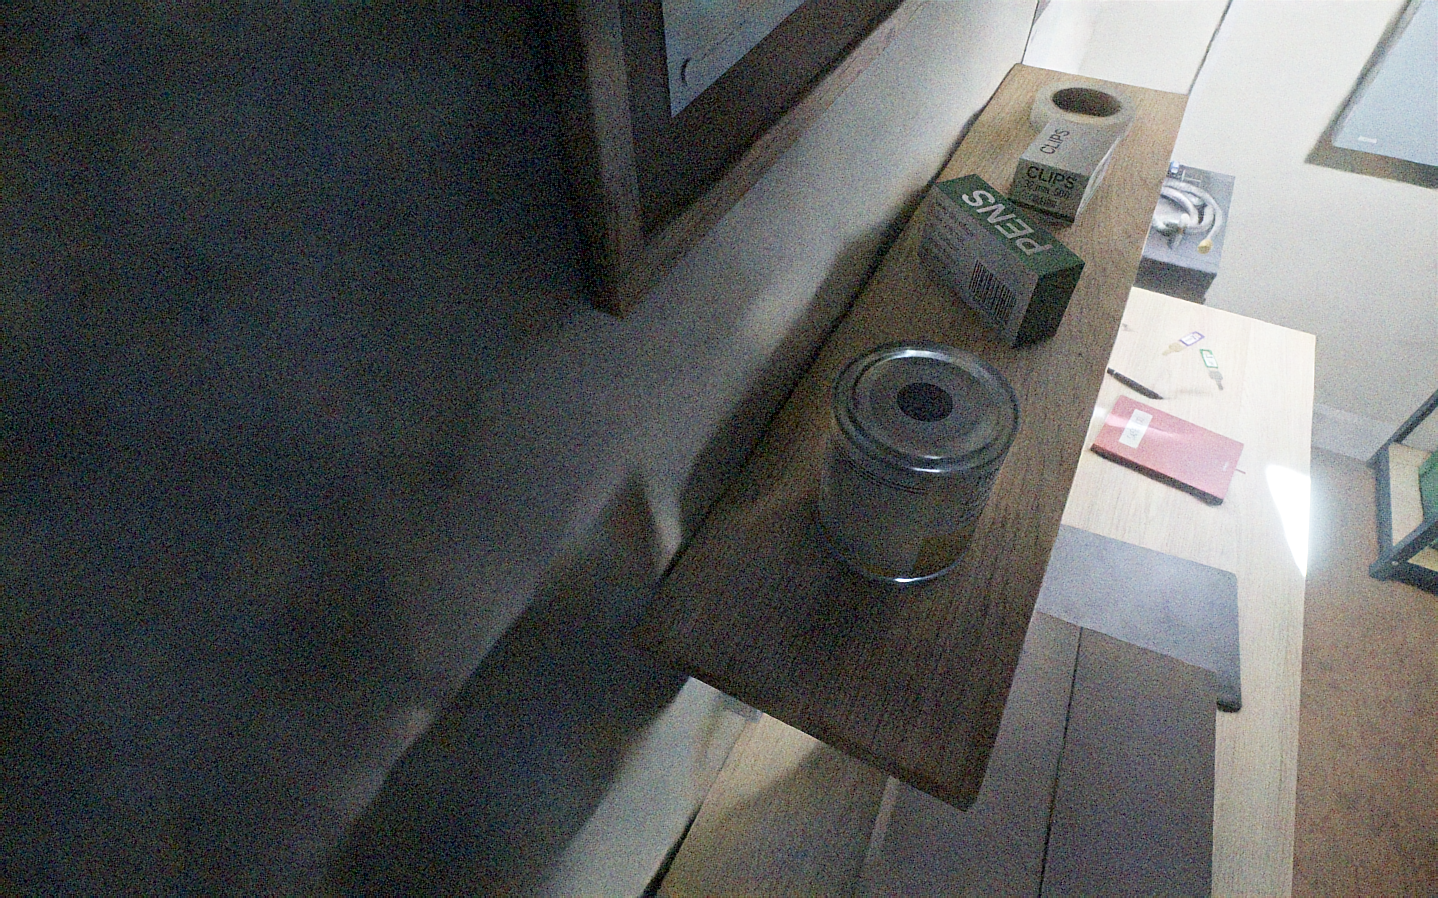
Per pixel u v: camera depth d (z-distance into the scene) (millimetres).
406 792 311
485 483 282
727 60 297
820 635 466
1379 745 1852
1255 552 1148
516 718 378
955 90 760
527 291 263
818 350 647
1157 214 1752
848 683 446
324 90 171
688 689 668
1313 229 2069
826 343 644
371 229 196
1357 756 1835
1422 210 1926
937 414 429
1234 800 917
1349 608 2097
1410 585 2144
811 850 883
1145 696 786
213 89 151
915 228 755
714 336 429
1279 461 1265
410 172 201
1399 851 1699
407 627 271
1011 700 783
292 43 161
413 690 289
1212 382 1389
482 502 285
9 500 145
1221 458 1254
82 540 160
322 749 253
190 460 175
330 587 230
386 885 323
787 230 473
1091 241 740
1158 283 1678
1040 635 831
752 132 346
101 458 157
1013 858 687
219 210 160
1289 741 963
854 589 487
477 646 319
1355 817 1746
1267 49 1847
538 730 408
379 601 252
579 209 260
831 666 453
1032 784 729
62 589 159
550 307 279
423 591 272
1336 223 2034
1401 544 2068
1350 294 2137
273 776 237
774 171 421
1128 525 1182
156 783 199
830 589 488
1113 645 823
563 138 242
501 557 311
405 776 306
